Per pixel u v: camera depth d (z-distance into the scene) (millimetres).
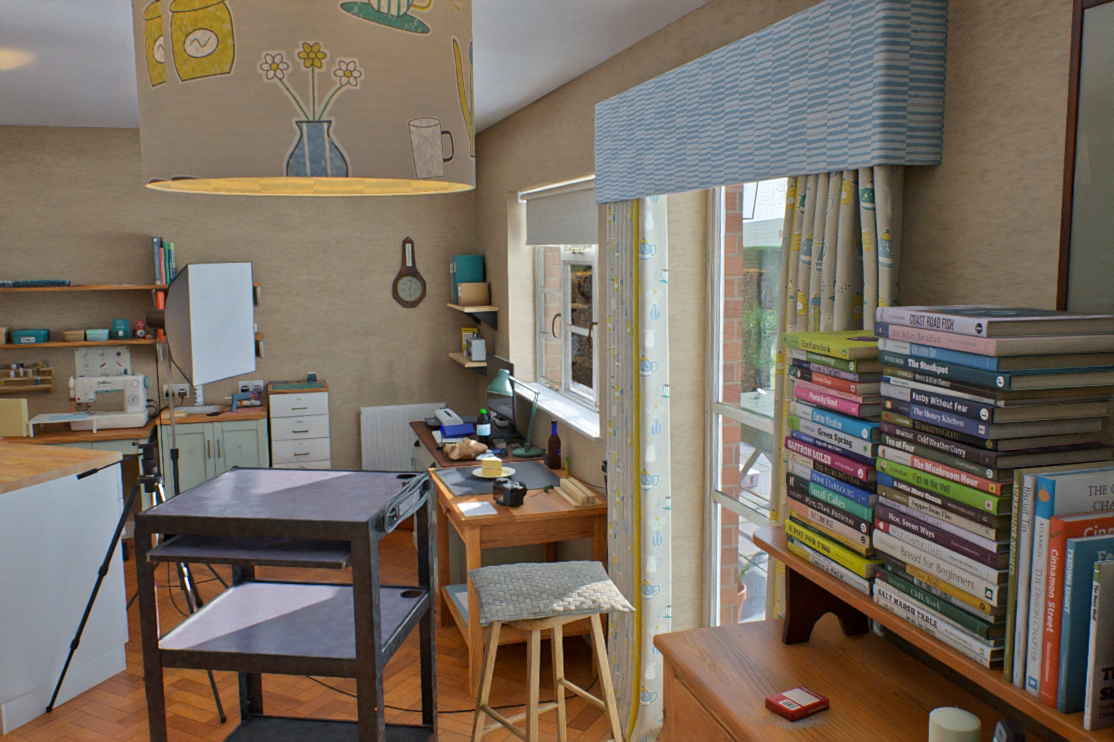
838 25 1945
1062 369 1315
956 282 1848
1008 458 1317
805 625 1929
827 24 1982
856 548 1646
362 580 2491
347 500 2703
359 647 2518
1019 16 1662
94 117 5151
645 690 3291
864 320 1965
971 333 1335
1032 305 1664
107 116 5118
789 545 1874
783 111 2167
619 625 3490
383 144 1097
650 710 3302
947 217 1864
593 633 2847
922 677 1773
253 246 5882
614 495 3471
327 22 1053
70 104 4684
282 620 2825
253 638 2697
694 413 3351
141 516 2565
